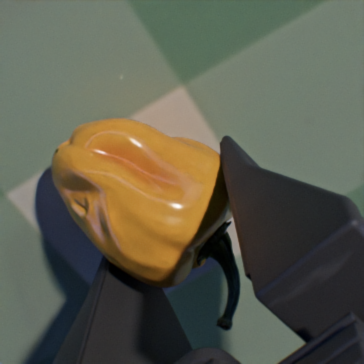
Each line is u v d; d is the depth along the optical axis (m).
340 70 0.176
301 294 0.100
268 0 0.162
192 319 0.217
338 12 0.166
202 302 0.213
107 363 0.141
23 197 0.181
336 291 0.099
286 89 0.176
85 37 0.159
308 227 0.103
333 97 0.180
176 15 0.160
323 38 0.170
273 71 0.173
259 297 0.100
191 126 0.178
